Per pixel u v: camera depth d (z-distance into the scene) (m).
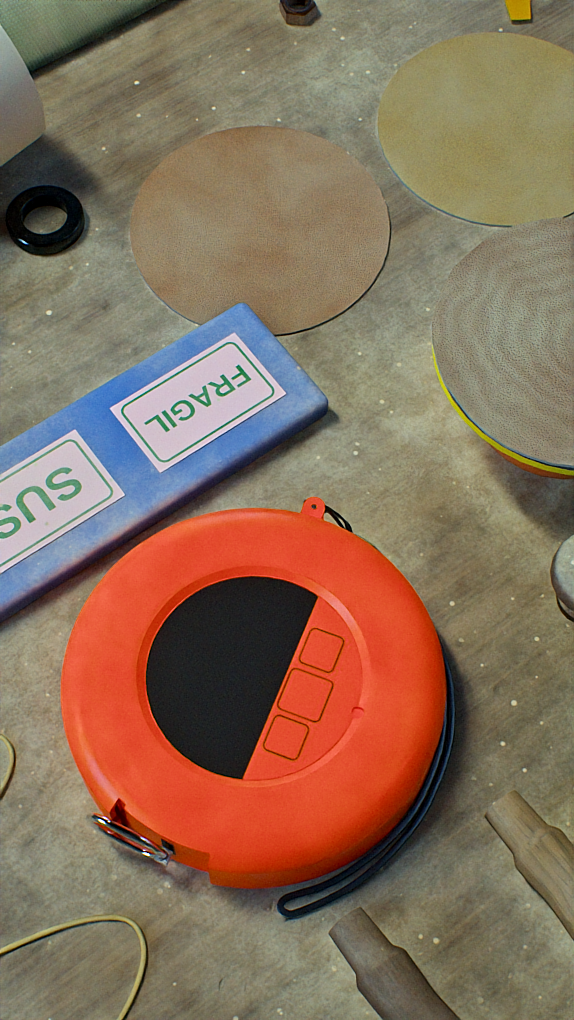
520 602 0.602
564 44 0.741
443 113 0.718
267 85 0.727
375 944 0.523
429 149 0.708
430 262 0.679
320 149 0.707
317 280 0.672
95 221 0.689
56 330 0.661
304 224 0.686
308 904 0.544
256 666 0.551
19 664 0.589
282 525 0.575
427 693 0.546
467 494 0.625
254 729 0.540
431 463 0.631
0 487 0.608
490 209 0.691
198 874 0.551
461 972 0.536
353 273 0.674
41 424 0.622
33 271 0.675
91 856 0.554
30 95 0.641
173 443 0.617
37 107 0.648
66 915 0.544
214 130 0.714
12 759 0.569
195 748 0.537
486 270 0.607
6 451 0.616
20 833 0.558
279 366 0.635
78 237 0.682
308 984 0.534
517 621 0.599
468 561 0.611
